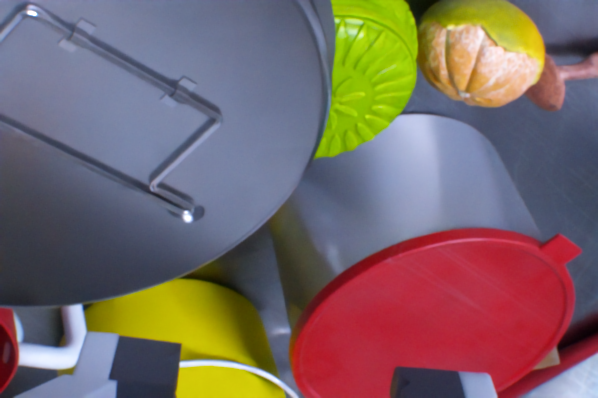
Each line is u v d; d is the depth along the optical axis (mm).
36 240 480
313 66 447
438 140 825
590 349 1022
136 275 507
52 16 406
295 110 460
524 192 883
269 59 440
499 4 703
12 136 440
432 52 708
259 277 887
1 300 500
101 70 427
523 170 866
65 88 429
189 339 827
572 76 784
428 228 888
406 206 866
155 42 423
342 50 647
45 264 491
